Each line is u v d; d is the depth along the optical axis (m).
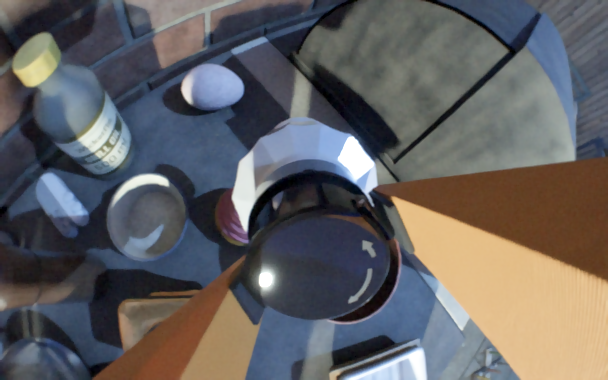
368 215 0.069
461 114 0.230
